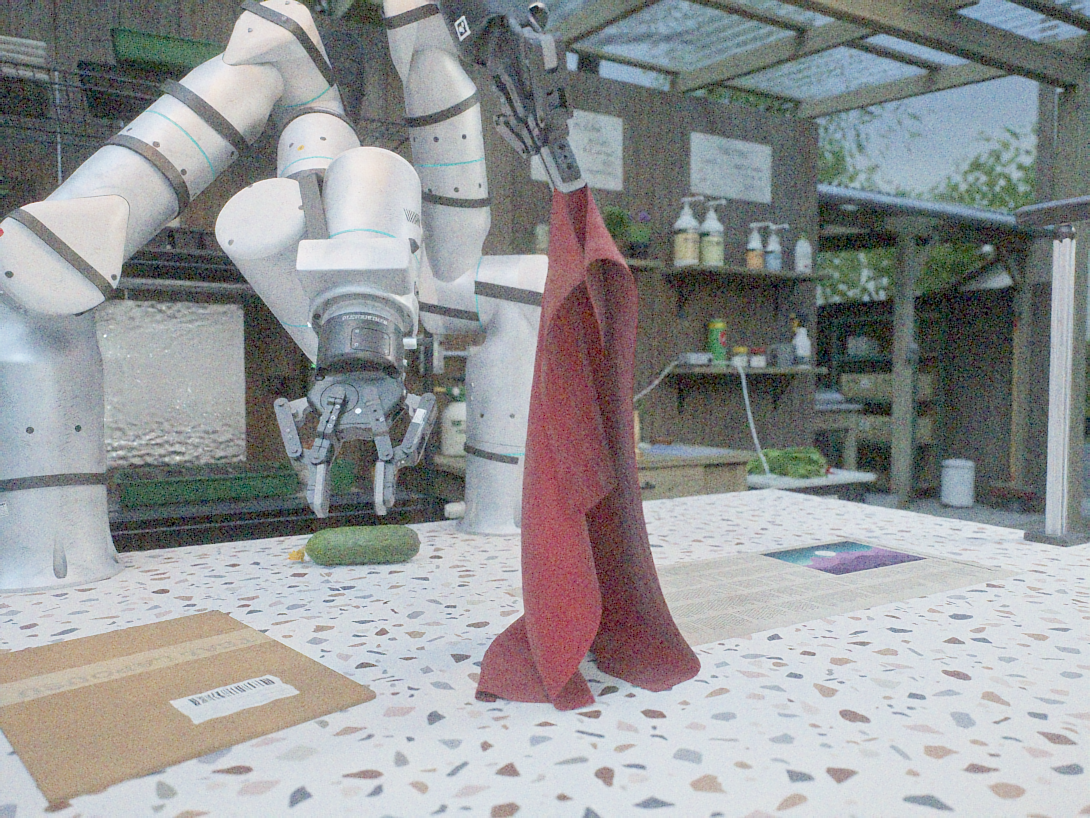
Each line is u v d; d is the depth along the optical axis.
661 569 0.976
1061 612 0.797
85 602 0.838
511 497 1.193
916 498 7.057
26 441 0.886
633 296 0.537
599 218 0.574
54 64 1.978
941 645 0.700
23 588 0.876
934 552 1.069
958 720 0.548
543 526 0.568
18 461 0.885
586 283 0.537
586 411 0.599
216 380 2.186
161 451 2.126
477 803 0.443
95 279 0.859
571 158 0.589
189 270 1.969
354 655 0.678
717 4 2.278
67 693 0.587
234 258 0.756
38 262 0.827
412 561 1.022
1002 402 6.509
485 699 0.581
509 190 2.598
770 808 0.437
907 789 0.457
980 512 6.330
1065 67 2.300
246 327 2.221
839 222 5.208
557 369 0.575
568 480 0.568
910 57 2.673
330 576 0.946
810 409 3.308
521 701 0.578
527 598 0.578
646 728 0.536
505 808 0.437
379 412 0.654
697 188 2.973
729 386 3.089
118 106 1.782
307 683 0.606
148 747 0.501
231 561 1.023
